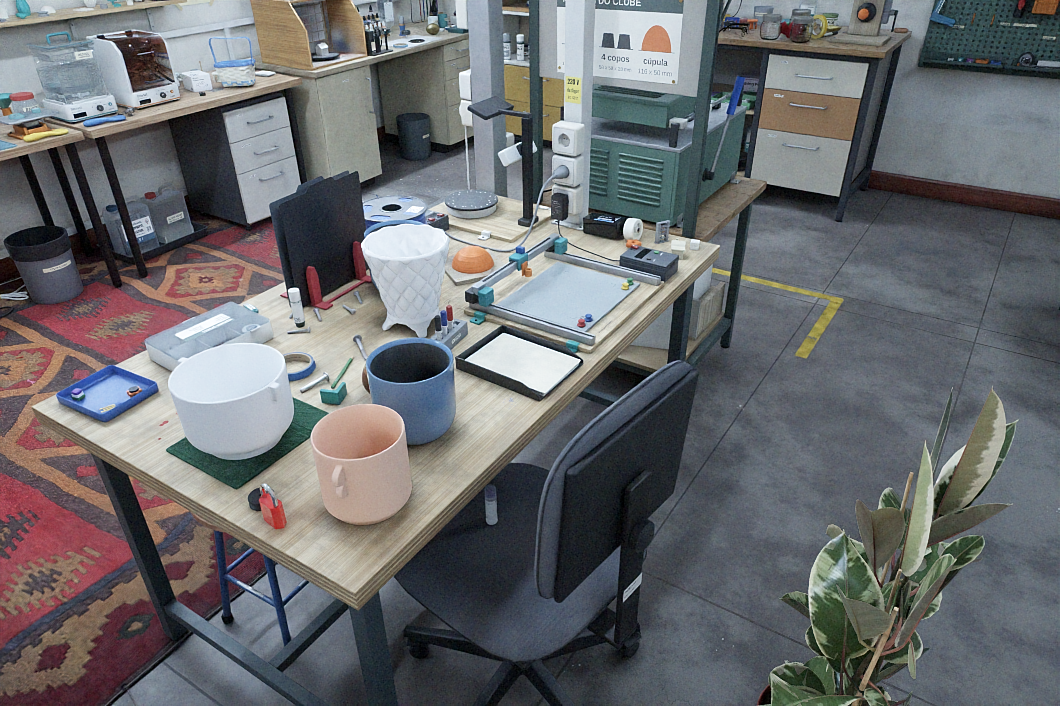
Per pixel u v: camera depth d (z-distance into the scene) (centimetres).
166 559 219.9
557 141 218.1
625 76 224.9
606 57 225.5
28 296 359.0
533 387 157.3
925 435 264.9
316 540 123.9
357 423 130.9
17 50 351.8
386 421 129.9
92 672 189.0
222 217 428.4
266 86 397.5
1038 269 372.7
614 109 236.7
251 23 445.4
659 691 183.2
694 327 286.5
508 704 180.8
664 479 140.8
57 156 368.4
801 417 274.3
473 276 202.1
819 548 221.3
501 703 181.0
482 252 205.2
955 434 265.2
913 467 250.8
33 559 220.7
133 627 200.0
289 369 167.0
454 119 527.8
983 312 337.4
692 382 131.0
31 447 263.8
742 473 249.0
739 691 183.1
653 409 122.7
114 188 350.1
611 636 148.3
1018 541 223.1
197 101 371.9
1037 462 252.5
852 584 128.0
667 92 220.3
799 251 393.9
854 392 287.1
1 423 275.5
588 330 177.5
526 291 193.1
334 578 117.1
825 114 403.4
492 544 159.2
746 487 243.4
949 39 413.0
